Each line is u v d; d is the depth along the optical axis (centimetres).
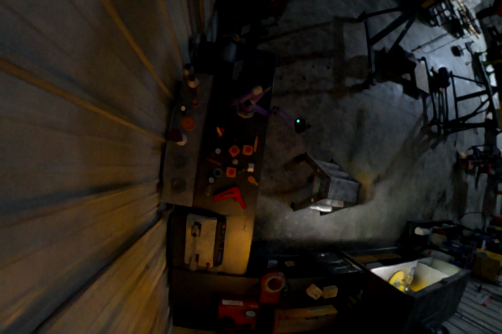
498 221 357.5
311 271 215.5
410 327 117.4
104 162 54.5
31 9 12.6
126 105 63.6
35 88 20.6
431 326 117.3
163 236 144.2
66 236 34.1
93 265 46.3
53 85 24.3
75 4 22.1
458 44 353.0
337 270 197.3
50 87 24.0
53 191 30.2
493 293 136.9
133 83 64.8
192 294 158.6
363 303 166.0
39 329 15.1
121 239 69.9
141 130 81.1
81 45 30.2
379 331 139.4
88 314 37.4
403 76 291.4
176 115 120.6
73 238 37.4
